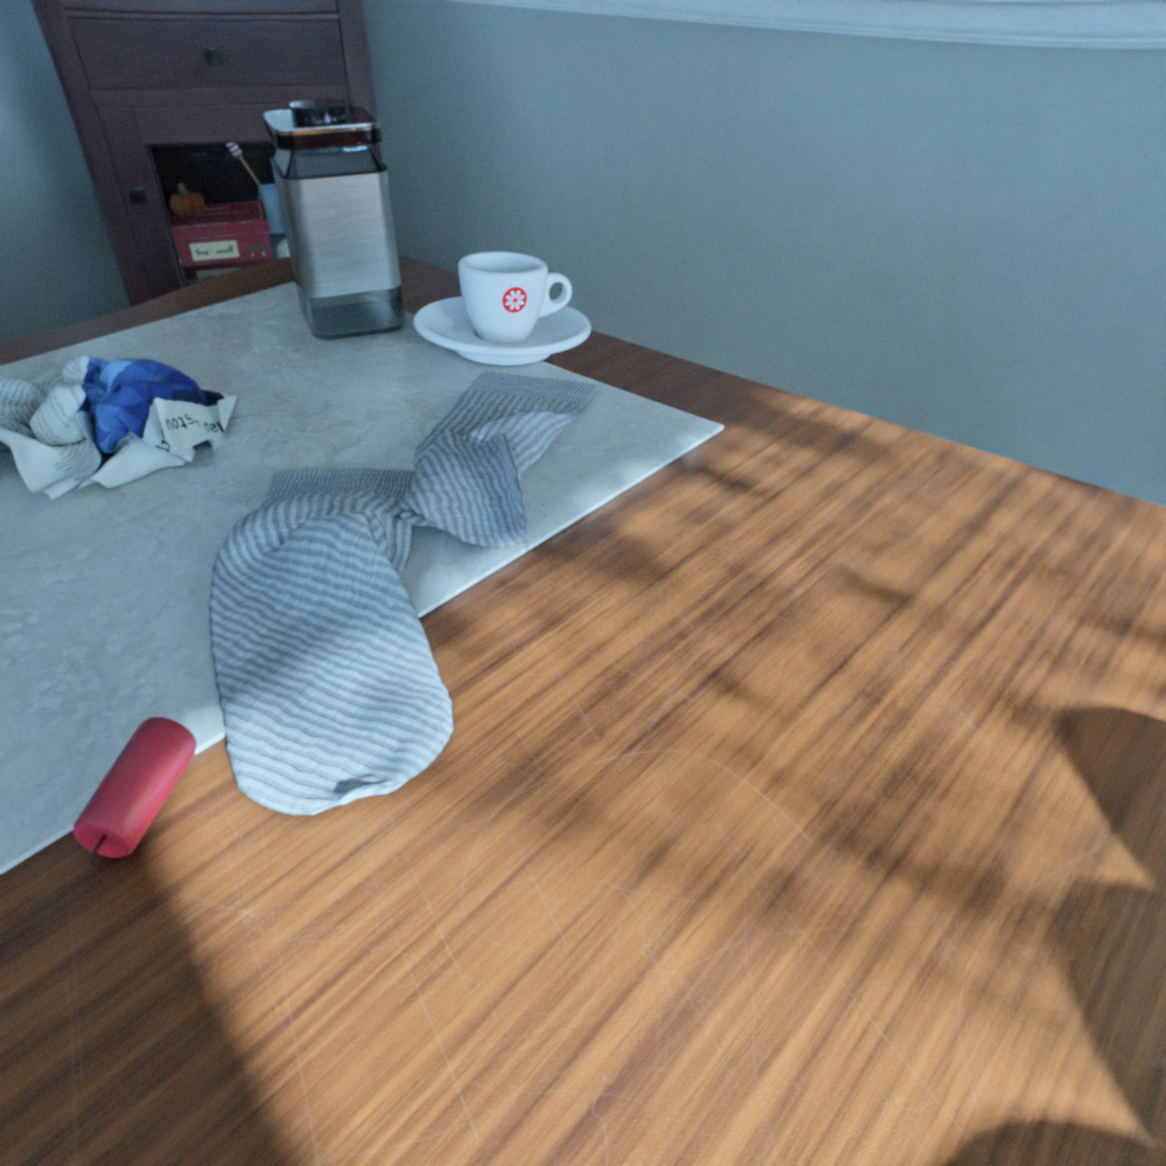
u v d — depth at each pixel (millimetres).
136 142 1657
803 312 1717
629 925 289
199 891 299
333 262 637
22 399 557
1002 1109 246
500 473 483
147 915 292
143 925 290
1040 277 1430
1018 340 1493
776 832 318
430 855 310
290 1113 245
